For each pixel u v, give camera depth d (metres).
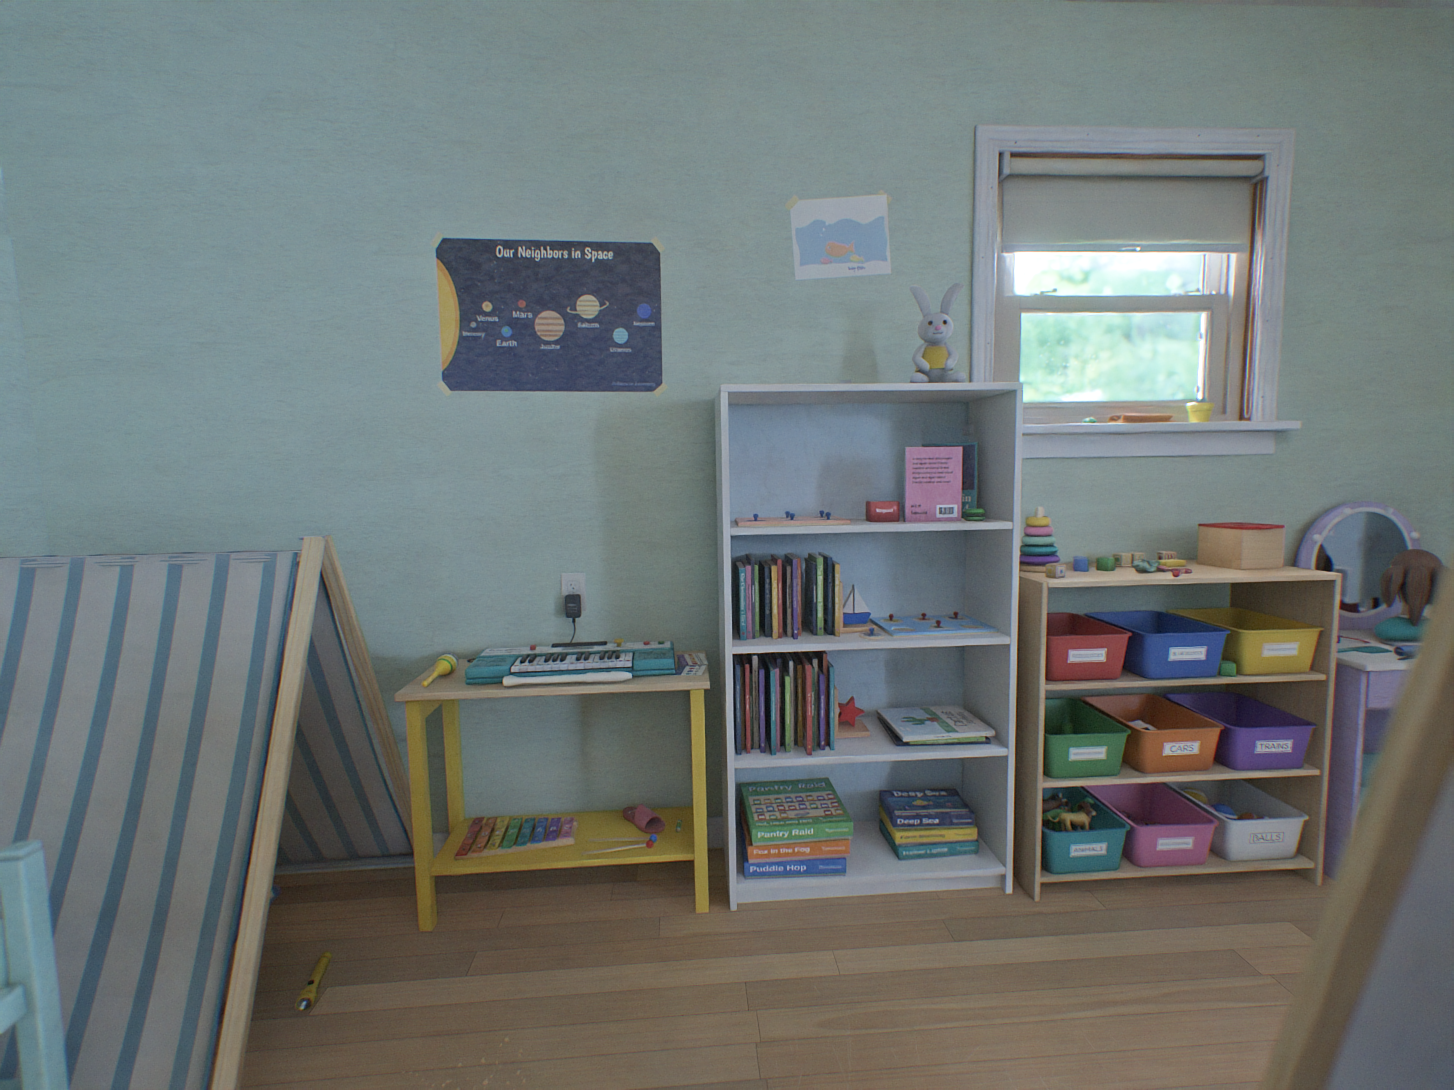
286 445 1.900
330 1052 1.378
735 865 1.783
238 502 1.905
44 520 1.869
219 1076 1.135
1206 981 1.529
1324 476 2.143
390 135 1.845
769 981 1.543
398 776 1.806
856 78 1.922
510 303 1.909
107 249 1.820
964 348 2.019
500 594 1.984
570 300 1.920
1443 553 2.198
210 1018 1.164
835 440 1.989
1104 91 1.978
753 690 1.822
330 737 1.712
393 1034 1.418
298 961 1.640
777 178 1.932
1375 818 0.514
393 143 1.848
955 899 1.828
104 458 1.868
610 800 2.068
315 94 1.822
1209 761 1.845
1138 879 1.908
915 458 1.793
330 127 1.832
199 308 1.850
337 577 1.502
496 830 1.869
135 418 1.865
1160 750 1.824
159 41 1.783
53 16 1.761
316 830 1.882
